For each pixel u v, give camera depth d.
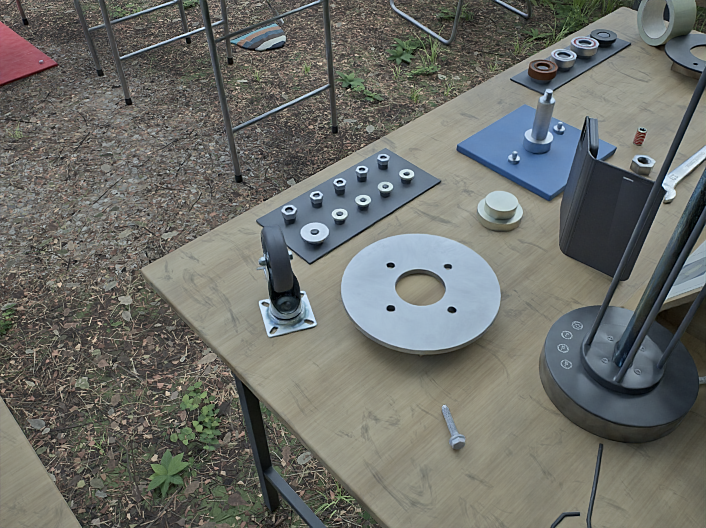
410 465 0.640
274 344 0.751
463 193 0.948
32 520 0.605
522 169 0.969
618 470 0.634
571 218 0.816
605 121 1.082
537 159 0.986
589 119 0.805
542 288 0.810
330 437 0.664
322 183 0.962
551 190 0.932
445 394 0.699
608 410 0.643
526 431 0.666
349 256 0.855
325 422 0.676
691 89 1.154
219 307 0.793
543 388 0.704
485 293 0.754
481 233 0.885
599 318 0.656
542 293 0.804
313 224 0.875
